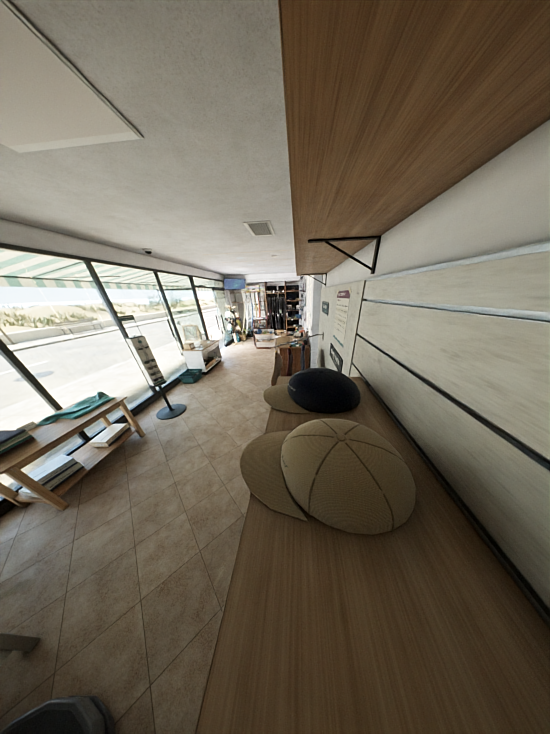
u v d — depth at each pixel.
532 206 0.180
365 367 0.579
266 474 0.279
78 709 0.676
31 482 1.318
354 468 0.220
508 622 0.157
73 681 0.825
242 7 0.445
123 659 0.871
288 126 0.166
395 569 0.189
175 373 4.129
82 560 1.208
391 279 0.417
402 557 0.198
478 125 0.171
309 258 0.803
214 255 3.152
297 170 0.225
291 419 0.421
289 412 0.441
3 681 0.830
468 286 0.229
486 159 0.217
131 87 0.606
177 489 1.635
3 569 1.179
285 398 0.476
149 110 0.682
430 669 0.139
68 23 0.462
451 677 0.136
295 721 0.124
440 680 0.135
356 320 0.666
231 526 1.360
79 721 0.657
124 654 0.884
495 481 0.199
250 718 0.125
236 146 0.861
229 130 0.776
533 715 0.123
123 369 4.465
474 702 0.127
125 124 0.724
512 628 0.154
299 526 0.227
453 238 0.272
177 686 0.807
